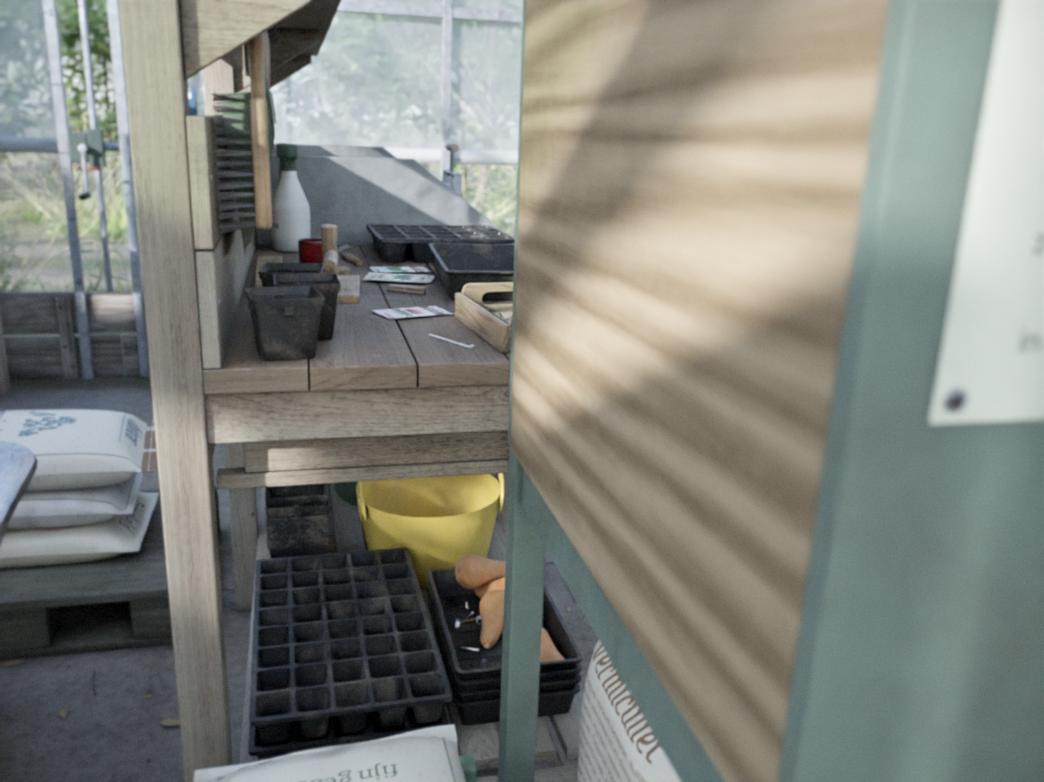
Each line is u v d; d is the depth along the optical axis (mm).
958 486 468
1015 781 544
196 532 1165
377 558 1862
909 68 394
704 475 603
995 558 489
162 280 1066
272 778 1031
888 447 451
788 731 507
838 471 451
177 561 1170
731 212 553
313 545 1916
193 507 1154
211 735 1254
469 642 1662
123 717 1824
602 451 808
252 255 1975
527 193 1040
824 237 456
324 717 1391
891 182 408
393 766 1038
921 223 418
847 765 507
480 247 1902
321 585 1747
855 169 429
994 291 437
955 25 394
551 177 940
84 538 2109
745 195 535
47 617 1995
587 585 899
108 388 3932
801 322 480
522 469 1152
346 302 1527
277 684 1485
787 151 488
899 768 518
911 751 516
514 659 1232
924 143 407
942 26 392
